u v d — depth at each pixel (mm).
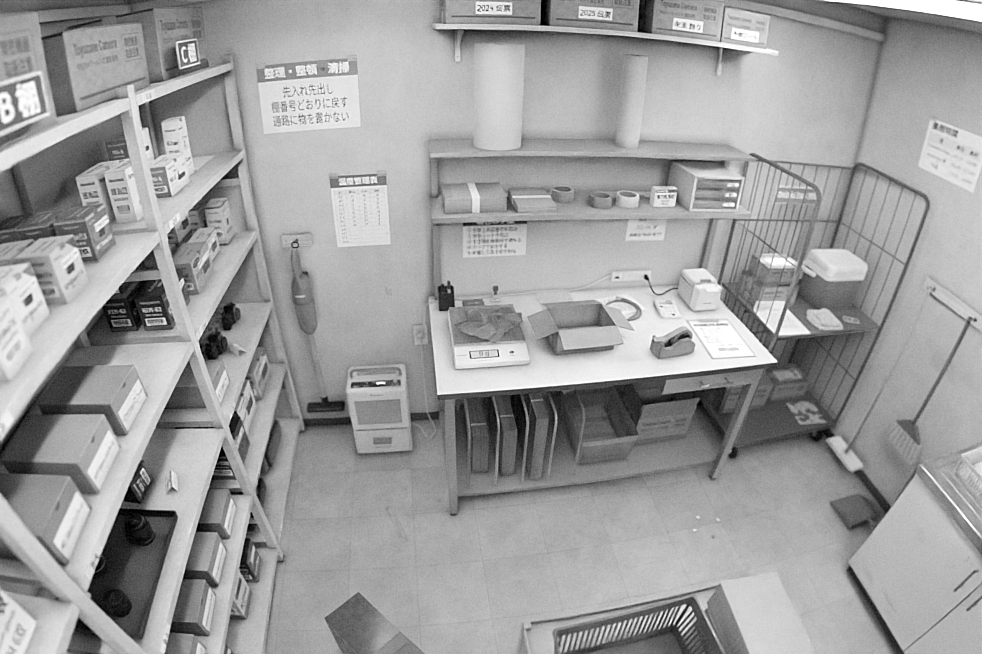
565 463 2597
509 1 1673
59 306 949
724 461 2544
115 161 1376
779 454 2751
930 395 1987
